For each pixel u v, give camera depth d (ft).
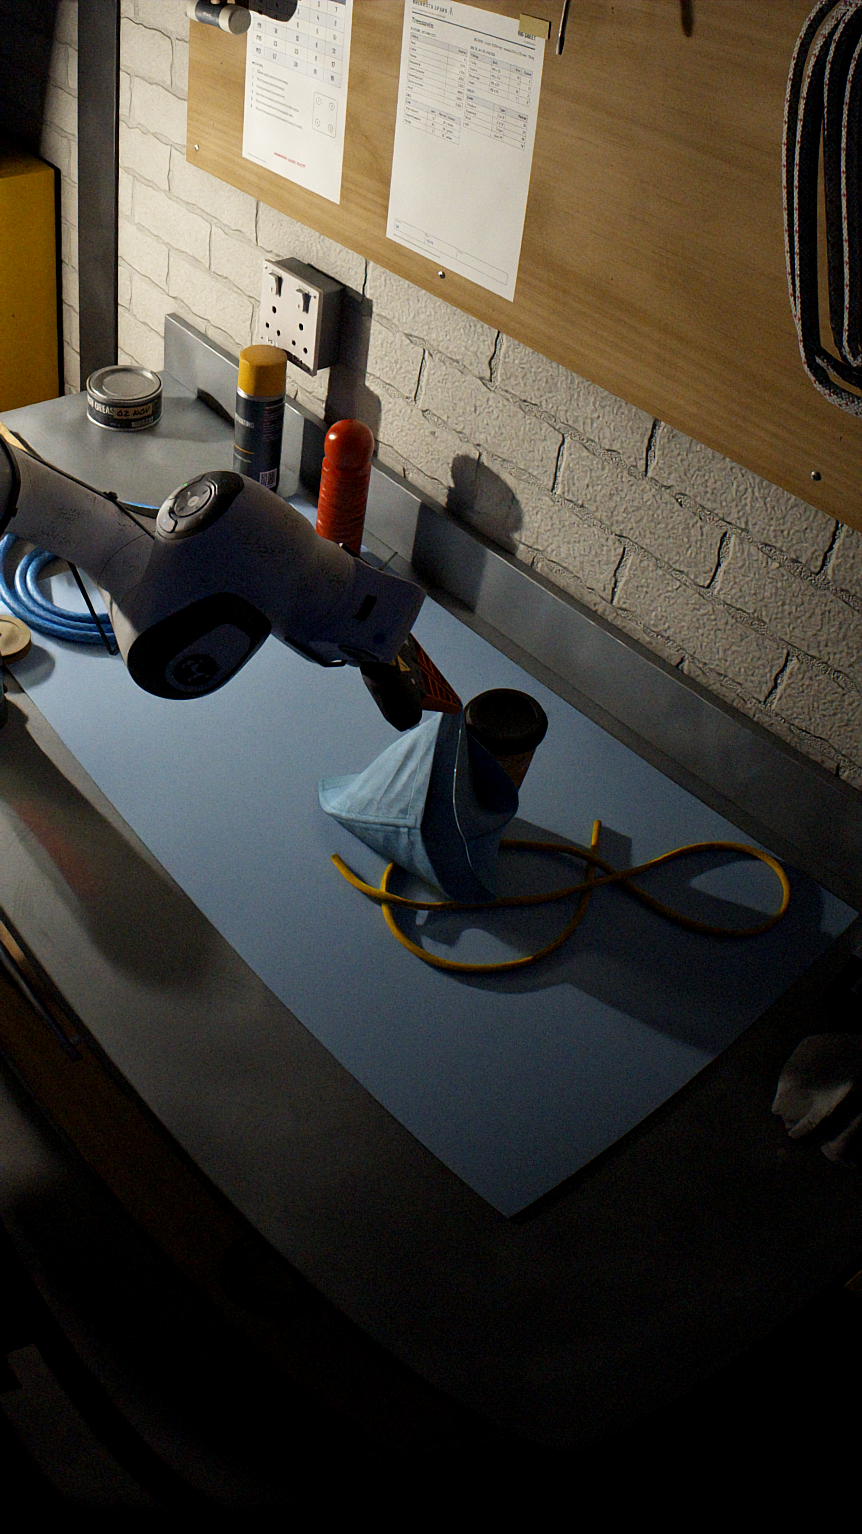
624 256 3.624
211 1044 2.665
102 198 6.725
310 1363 2.712
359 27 4.545
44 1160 4.403
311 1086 2.516
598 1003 2.695
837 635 3.091
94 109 6.620
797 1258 1.549
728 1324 1.375
